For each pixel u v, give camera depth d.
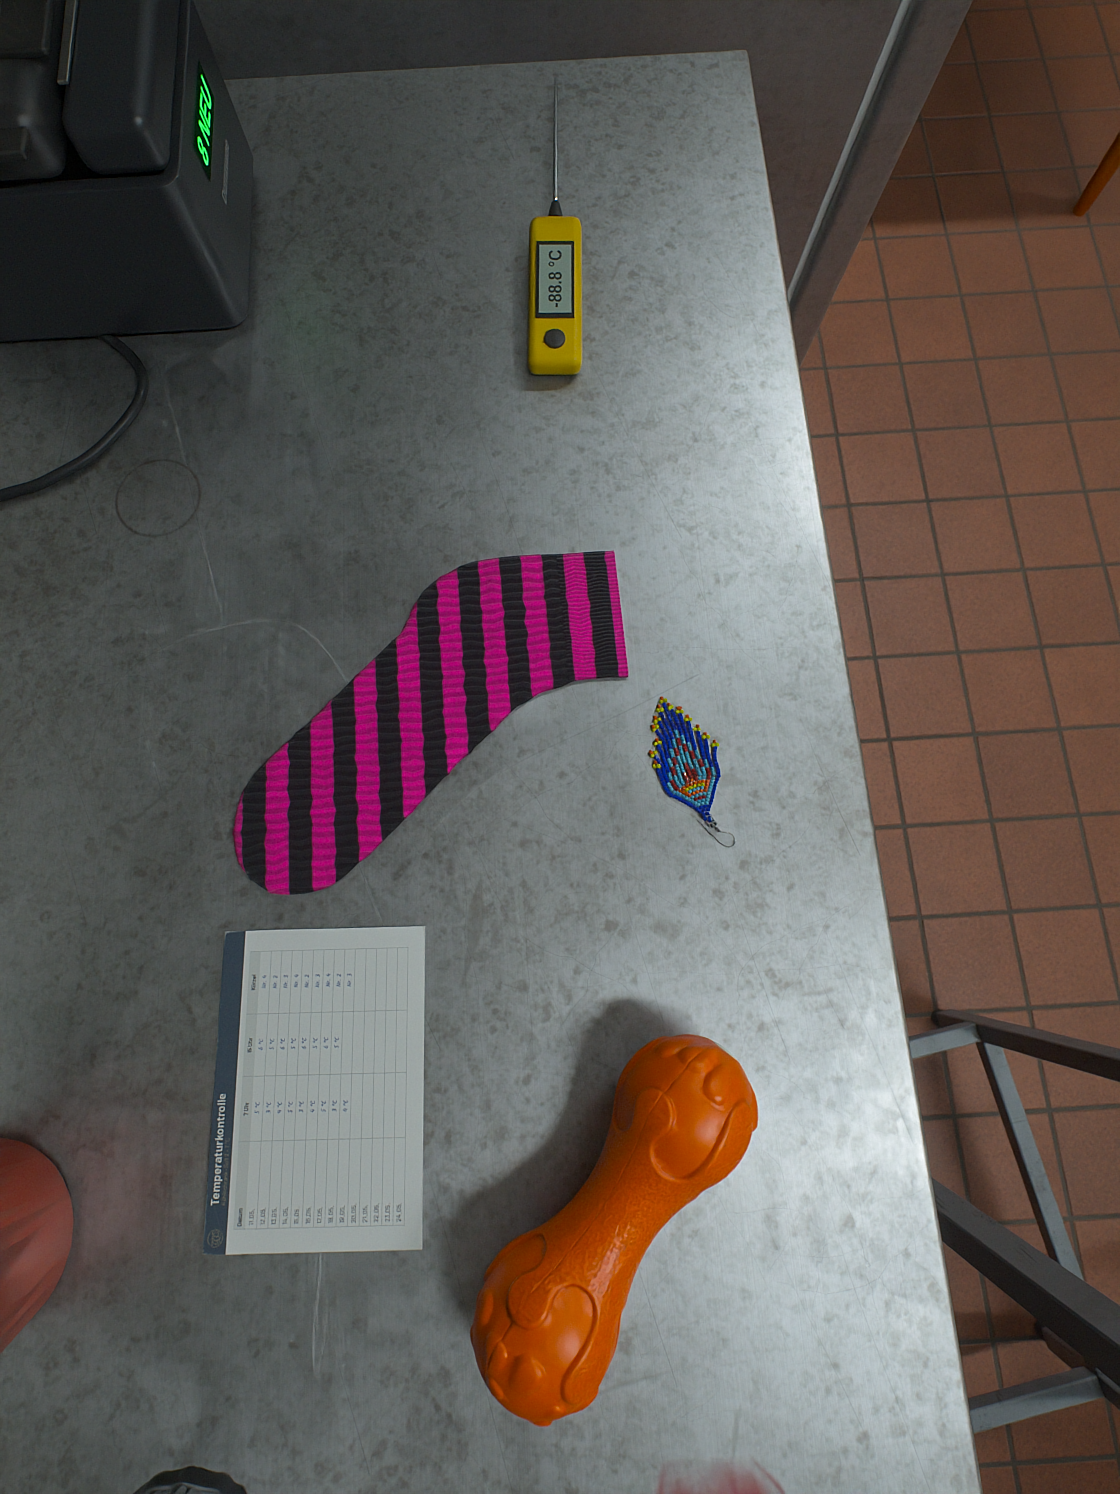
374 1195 0.355
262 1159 0.359
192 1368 0.341
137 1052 0.372
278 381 0.461
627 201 0.489
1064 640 1.321
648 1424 0.334
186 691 0.415
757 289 0.472
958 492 1.390
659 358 0.462
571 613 0.419
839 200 0.789
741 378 0.458
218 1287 0.349
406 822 0.397
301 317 0.471
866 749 1.280
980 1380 1.068
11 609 0.428
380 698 0.409
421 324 0.469
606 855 0.392
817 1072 0.367
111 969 0.382
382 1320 0.345
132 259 0.410
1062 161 1.563
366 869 0.392
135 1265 0.351
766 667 0.415
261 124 0.507
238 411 0.456
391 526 0.437
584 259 0.479
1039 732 1.285
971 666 1.312
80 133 0.349
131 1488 0.331
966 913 1.218
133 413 0.451
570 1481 0.330
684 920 0.384
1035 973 1.194
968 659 1.315
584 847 0.393
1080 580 1.347
